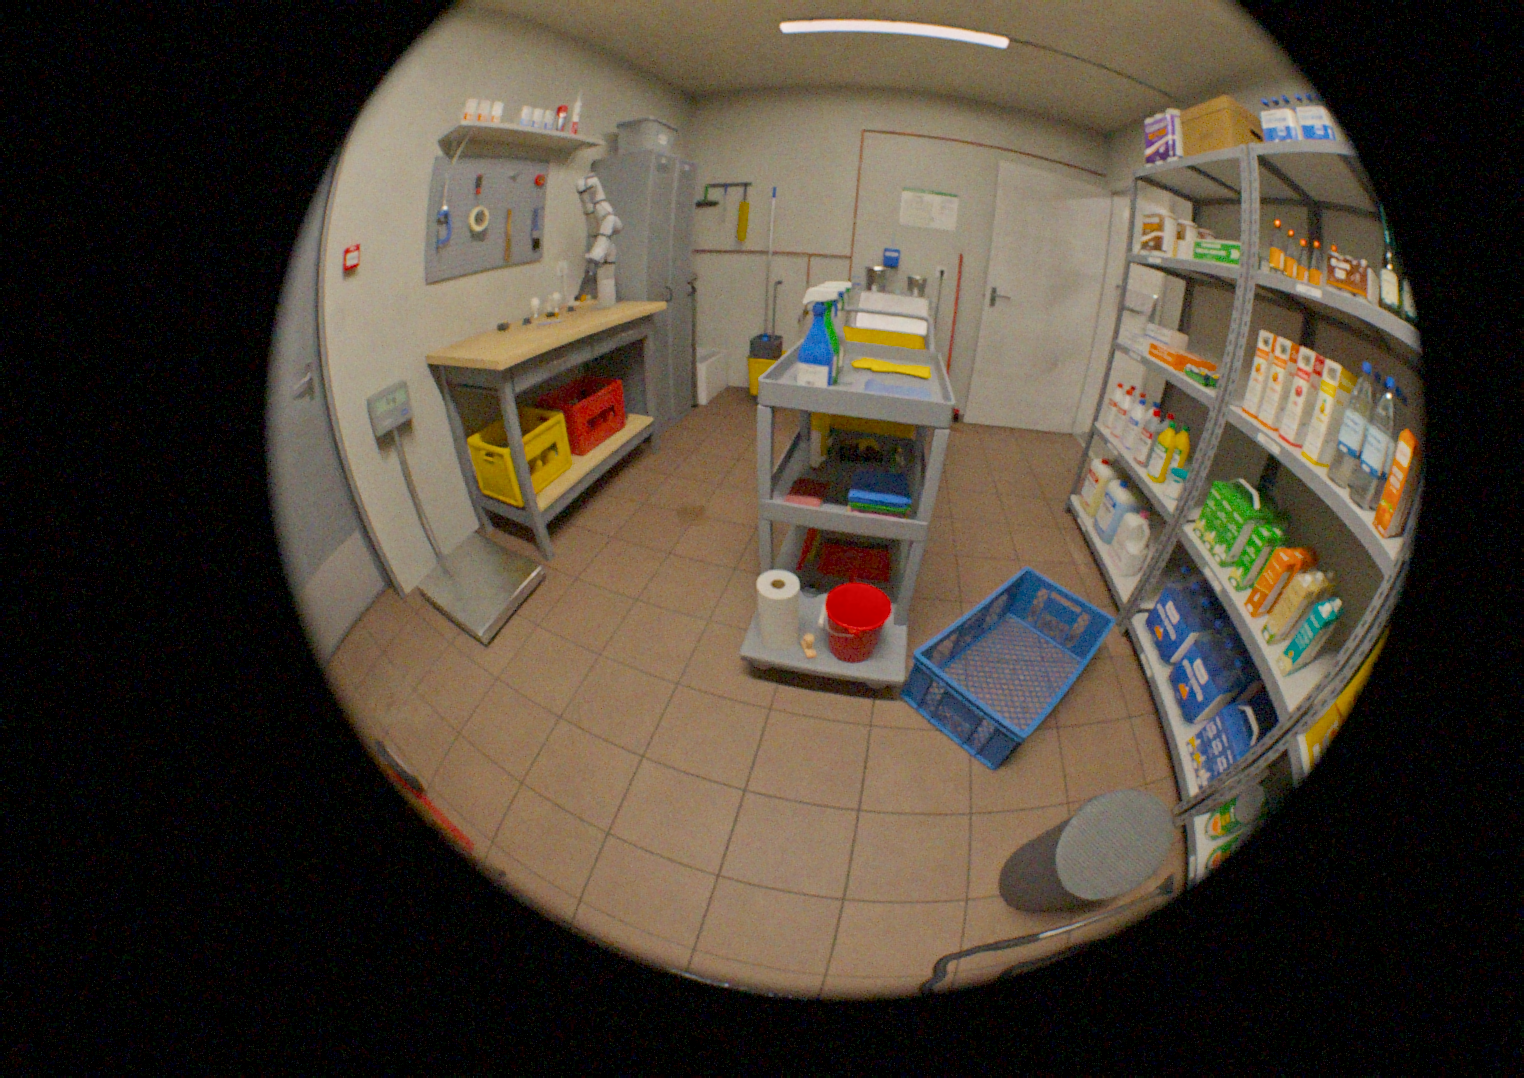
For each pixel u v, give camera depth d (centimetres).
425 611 97.8
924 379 131.8
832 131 278.5
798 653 113.6
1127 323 302.3
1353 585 45.1
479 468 137.0
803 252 317.1
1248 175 70.7
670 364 268.0
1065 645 131.9
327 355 57.1
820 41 181.7
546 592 132.6
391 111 41.4
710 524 191.7
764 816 74.5
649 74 205.6
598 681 104.2
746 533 188.9
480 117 87.7
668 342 260.5
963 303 319.2
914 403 98.2
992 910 43.4
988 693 116.8
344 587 65.1
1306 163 45.0
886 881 57.1
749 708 108.0
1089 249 274.1
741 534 187.8
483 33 62.5
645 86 208.2
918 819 75.9
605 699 98.8
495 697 82.3
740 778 84.8
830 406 101.2
